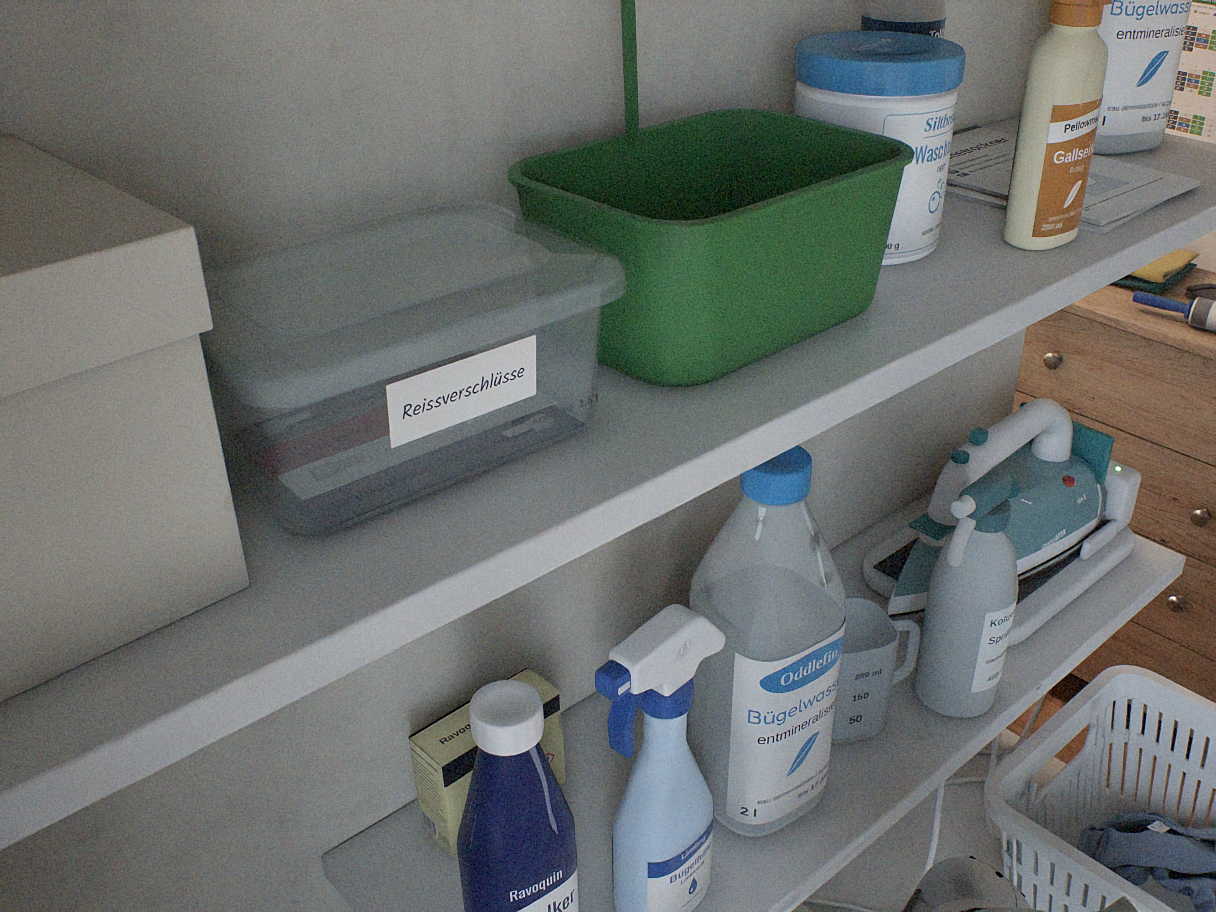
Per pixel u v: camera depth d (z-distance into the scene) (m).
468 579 0.474
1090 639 1.034
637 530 0.944
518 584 0.496
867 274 0.667
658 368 0.599
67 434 0.387
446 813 0.812
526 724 0.617
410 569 0.473
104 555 0.413
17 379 0.365
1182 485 2.192
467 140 0.696
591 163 0.669
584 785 0.893
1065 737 1.192
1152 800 1.265
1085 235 0.805
